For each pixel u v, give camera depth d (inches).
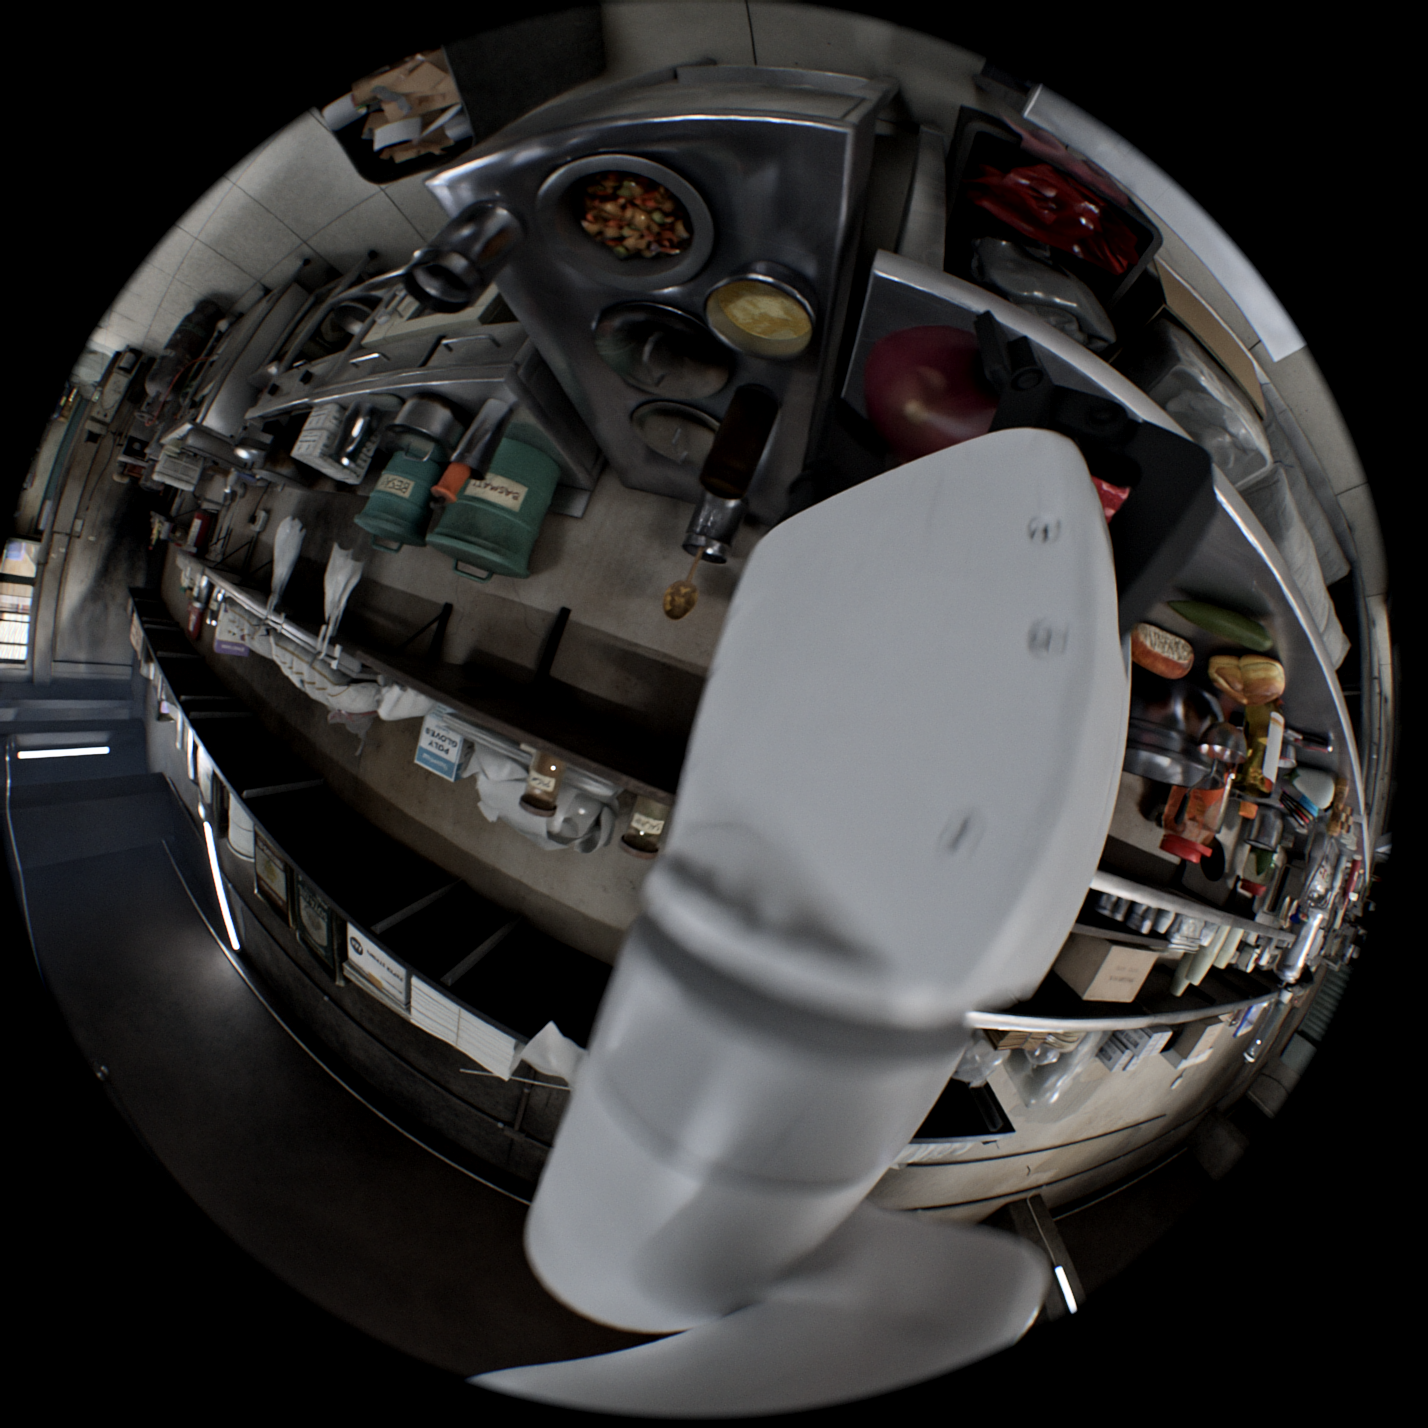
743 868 2.81
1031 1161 28.68
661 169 6.00
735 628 4.43
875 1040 2.00
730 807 3.22
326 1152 23.55
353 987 42.47
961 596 2.19
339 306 26.51
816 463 4.99
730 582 35.55
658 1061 2.02
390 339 24.07
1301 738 7.52
